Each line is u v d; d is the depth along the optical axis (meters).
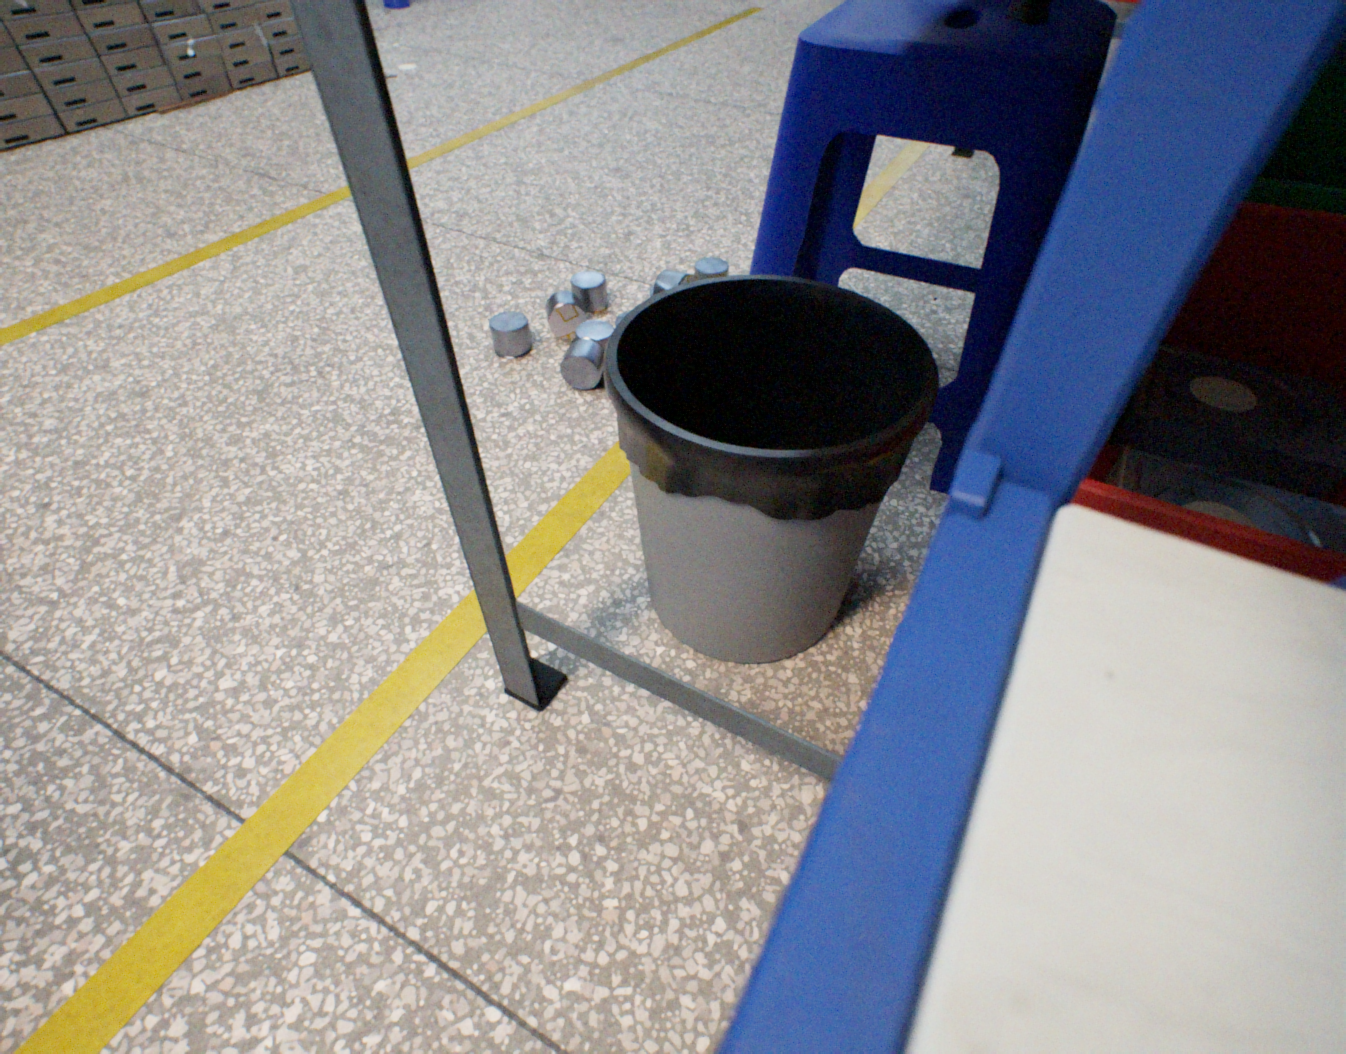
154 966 0.548
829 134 0.734
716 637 0.708
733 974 0.546
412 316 0.405
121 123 1.832
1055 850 0.124
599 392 1.064
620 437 0.614
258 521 0.874
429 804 0.635
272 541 0.851
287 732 0.681
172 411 1.023
